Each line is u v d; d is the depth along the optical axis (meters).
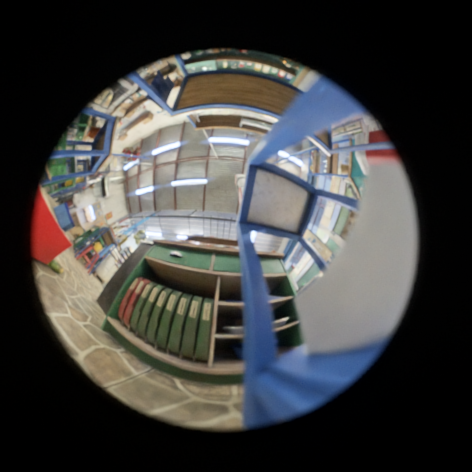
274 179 0.300
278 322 0.258
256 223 0.427
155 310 0.241
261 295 0.131
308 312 0.055
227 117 0.308
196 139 1.495
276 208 0.375
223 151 1.826
